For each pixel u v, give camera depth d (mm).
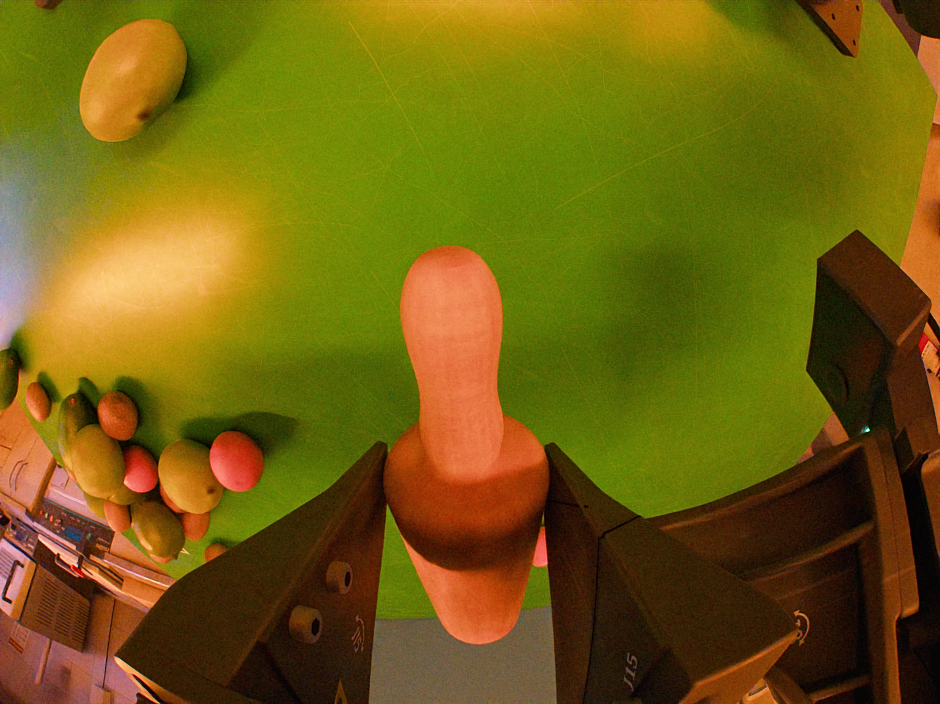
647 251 223
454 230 207
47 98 79
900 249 221
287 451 307
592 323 254
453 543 76
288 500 356
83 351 217
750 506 75
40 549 626
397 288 225
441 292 57
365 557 75
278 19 119
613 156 185
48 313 185
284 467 321
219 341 233
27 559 520
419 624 673
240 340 235
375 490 86
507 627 144
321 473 329
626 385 295
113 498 258
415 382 271
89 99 69
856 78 110
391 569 483
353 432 298
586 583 60
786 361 307
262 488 341
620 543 55
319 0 117
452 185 191
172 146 148
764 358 299
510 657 614
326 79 147
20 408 1035
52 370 221
